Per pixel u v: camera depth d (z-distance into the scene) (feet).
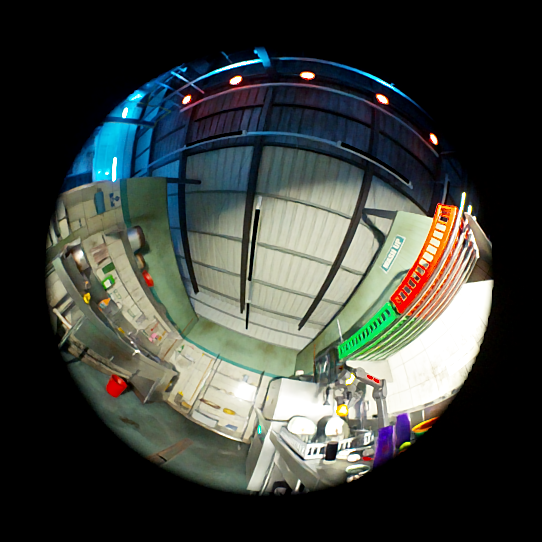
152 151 4.453
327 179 4.951
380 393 0.826
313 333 11.090
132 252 2.523
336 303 8.873
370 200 4.773
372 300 3.123
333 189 5.226
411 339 1.153
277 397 2.375
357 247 6.442
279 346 9.514
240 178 6.073
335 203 5.554
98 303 1.495
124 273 2.864
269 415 2.060
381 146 2.542
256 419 3.931
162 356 5.257
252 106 2.814
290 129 3.737
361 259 6.745
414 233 1.626
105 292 1.882
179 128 3.570
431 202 2.353
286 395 2.416
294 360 8.386
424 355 0.676
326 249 7.180
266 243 8.054
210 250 9.521
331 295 8.895
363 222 5.349
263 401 5.283
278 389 2.673
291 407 2.073
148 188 2.809
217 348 8.195
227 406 4.523
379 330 1.235
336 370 3.203
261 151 4.633
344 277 7.788
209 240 9.121
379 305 2.715
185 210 7.673
